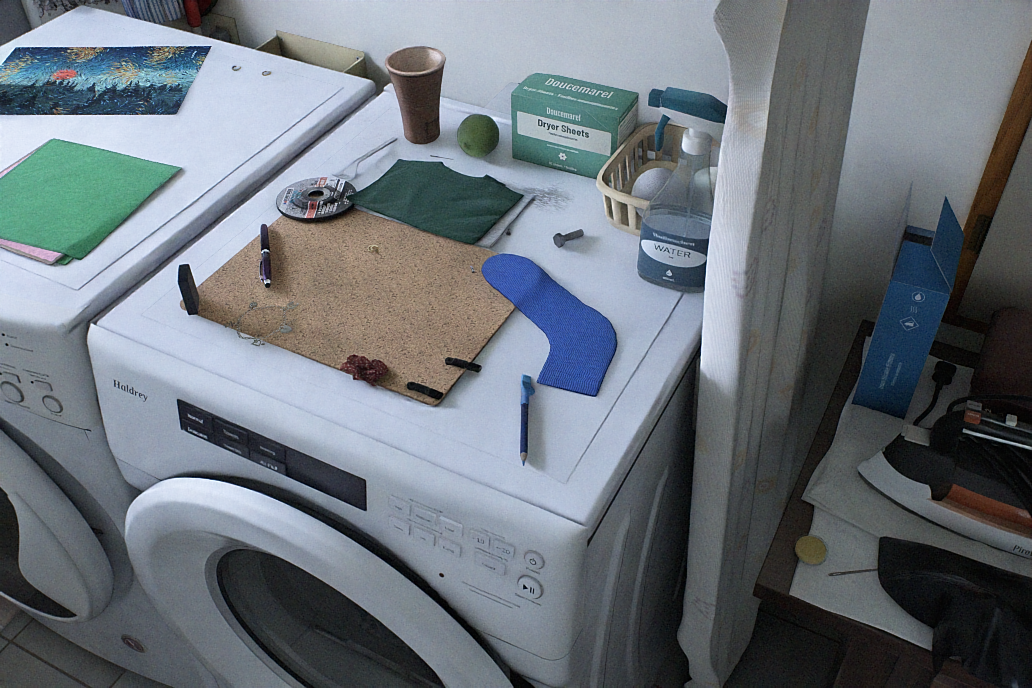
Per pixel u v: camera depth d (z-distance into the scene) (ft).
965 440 4.050
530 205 4.614
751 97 3.043
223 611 4.755
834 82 3.803
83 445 4.459
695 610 4.863
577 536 3.263
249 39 6.371
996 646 3.569
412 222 4.460
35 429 4.499
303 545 3.606
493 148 4.857
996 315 4.570
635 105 4.660
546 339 3.940
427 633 3.578
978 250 4.799
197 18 6.267
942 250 4.037
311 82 5.456
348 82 5.459
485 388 3.745
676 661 6.347
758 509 5.196
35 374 4.213
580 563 3.342
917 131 4.663
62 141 5.001
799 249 4.133
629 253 4.340
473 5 5.399
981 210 4.694
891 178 4.873
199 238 4.587
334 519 3.883
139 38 5.870
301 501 3.921
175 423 3.950
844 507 4.159
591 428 3.590
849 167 4.943
